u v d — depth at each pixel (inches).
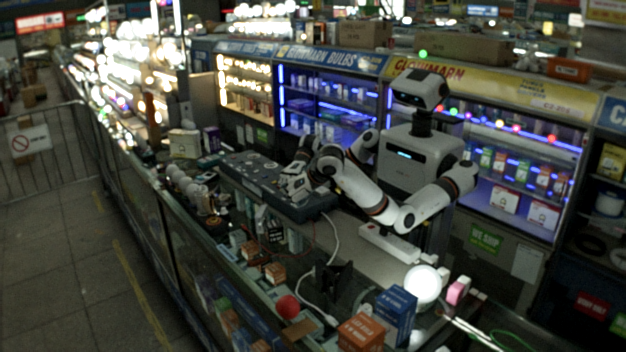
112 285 92.27
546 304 71.82
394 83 50.62
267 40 138.70
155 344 75.31
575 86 59.45
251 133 155.31
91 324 78.98
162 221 64.77
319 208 51.56
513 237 73.27
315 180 37.50
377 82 92.15
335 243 46.22
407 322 31.67
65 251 105.15
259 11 145.25
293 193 39.80
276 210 53.84
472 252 82.86
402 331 31.59
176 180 56.70
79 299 86.37
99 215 125.97
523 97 65.50
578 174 59.62
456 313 35.69
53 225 118.88
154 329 79.29
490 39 75.42
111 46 128.65
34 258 100.80
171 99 87.60
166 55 88.36
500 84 69.57
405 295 31.73
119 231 116.63
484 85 71.80
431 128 52.50
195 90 163.67
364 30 101.96
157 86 88.89
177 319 82.58
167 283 83.14
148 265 100.82
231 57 149.04
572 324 67.55
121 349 73.17
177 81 87.00
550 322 71.83
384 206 39.58
